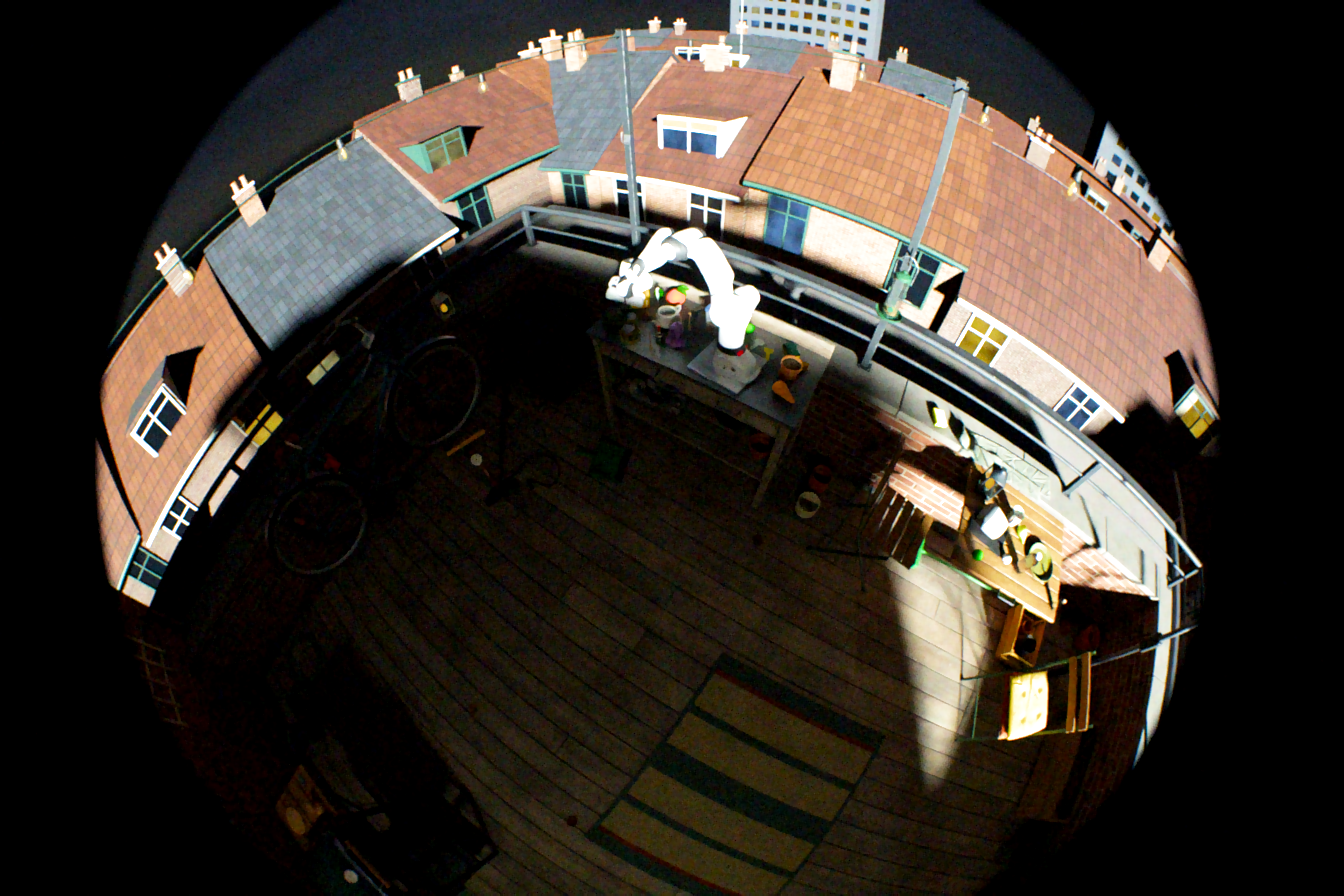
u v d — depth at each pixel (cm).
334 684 180.6
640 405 249.0
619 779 164.8
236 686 135.2
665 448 268.1
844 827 139.7
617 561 229.2
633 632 207.7
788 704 182.3
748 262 193.0
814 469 236.0
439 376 248.7
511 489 254.0
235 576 143.0
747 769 164.9
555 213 236.6
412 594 217.5
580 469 261.8
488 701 185.8
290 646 188.4
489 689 189.5
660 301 213.0
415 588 219.6
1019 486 156.6
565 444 272.3
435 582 222.2
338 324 155.3
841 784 154.3
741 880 128.0
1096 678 135.7
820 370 183.7
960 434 173.5
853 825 141.1
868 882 115.3
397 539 237.1
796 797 153.5
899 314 149.1
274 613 178.4
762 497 229.8
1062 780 95.3
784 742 171.3
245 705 130.3
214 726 89.2
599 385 298.9
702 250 141.7
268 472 270.4
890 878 113.6
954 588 206.7
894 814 138.6
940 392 290.9
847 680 186.4
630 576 224.4
